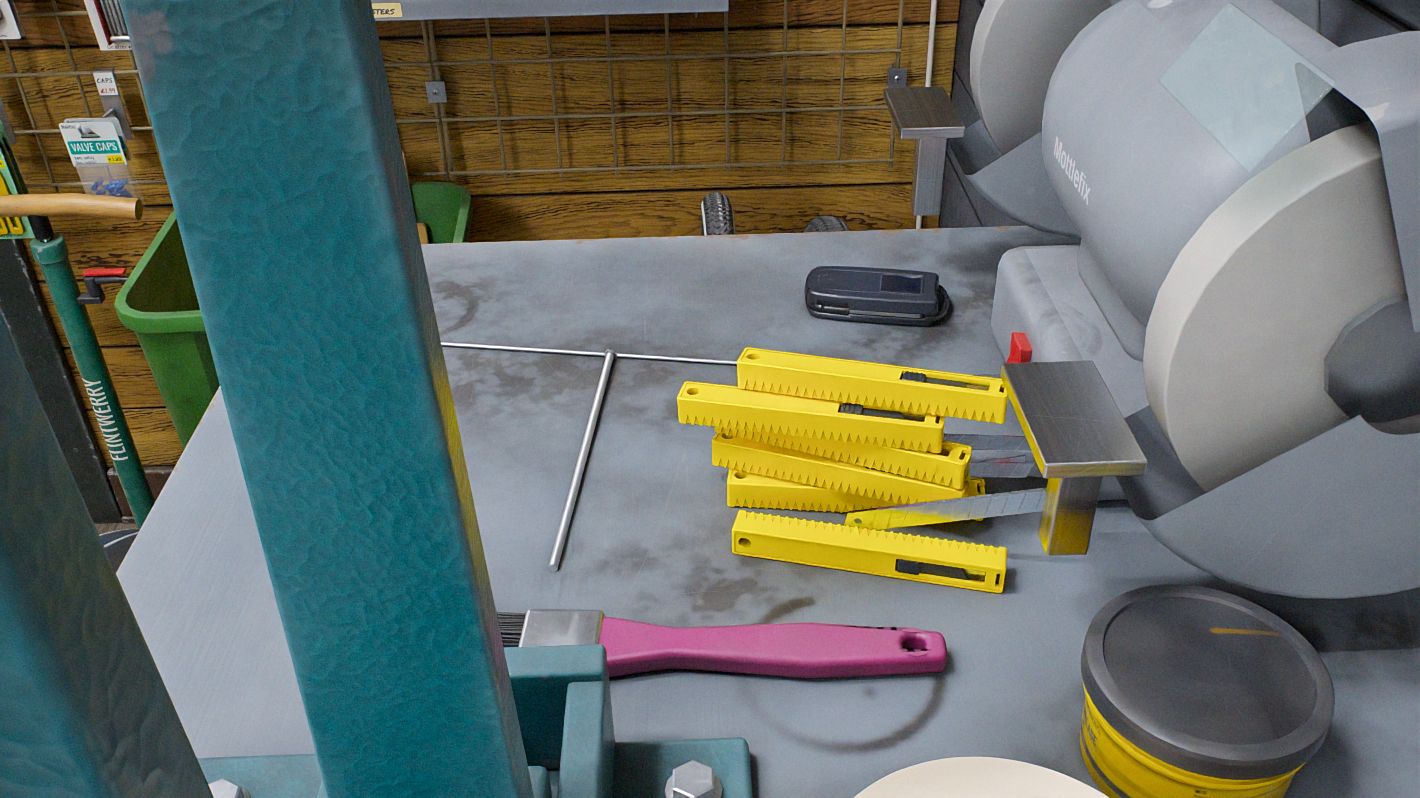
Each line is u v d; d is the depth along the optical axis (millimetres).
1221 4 491
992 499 466
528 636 443
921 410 481
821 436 492
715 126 1627
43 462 95
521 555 498
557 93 1594
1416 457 387
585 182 1666
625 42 1559
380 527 249
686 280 692
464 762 291
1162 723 362
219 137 201
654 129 1626
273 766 399
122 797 105
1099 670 379
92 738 101
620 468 546
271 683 443
